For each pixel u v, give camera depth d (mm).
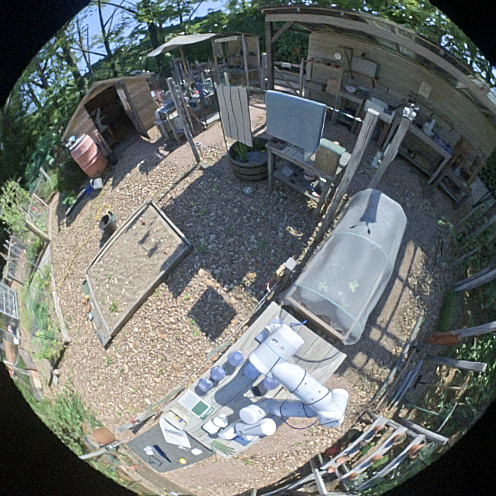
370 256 1192
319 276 1156
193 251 2045
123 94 2190
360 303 1048
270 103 1024
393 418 845
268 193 2372
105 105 3604
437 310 1420
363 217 1350
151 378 1324
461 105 990
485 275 827
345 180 1120
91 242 2203
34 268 1878
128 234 2107
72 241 2237
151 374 1359
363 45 1594
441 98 1290
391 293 1652
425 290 1605
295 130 1091
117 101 3906
